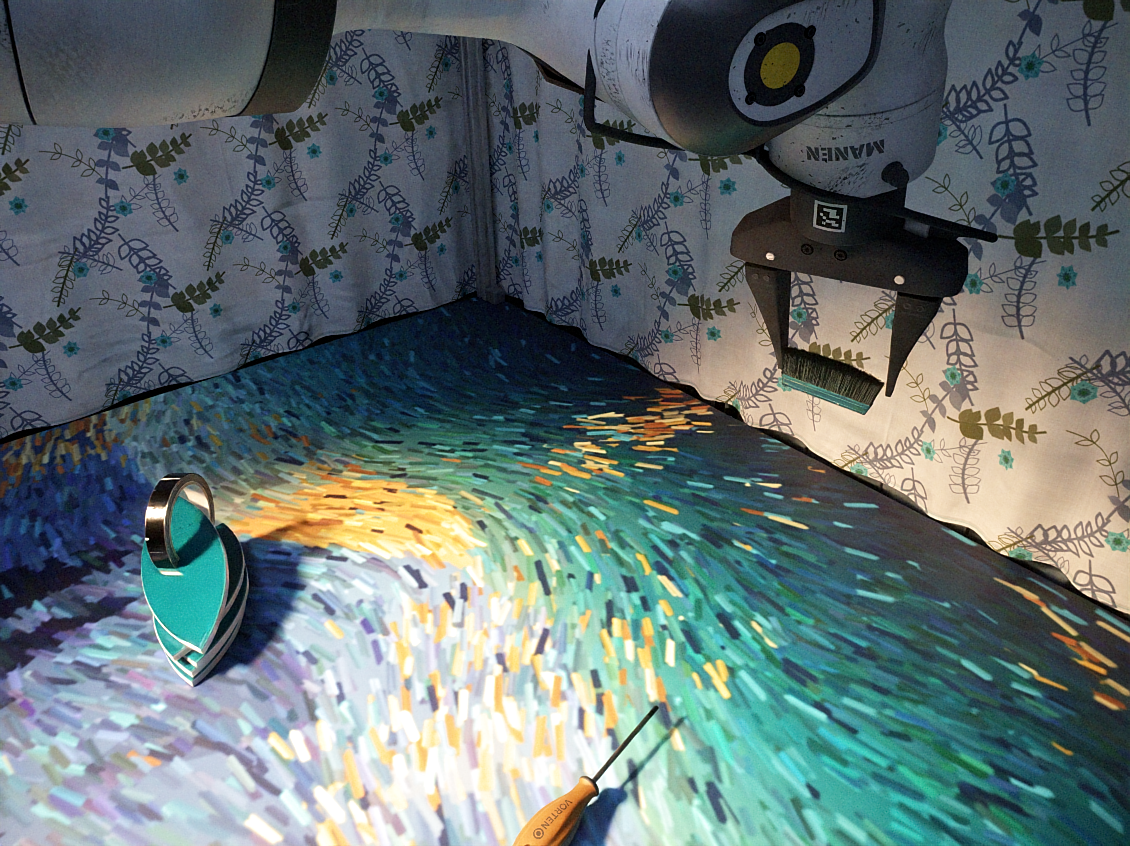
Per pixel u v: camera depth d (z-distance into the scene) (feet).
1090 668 2.395
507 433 3.630
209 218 3.852
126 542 2.996
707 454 3.455
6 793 2.085
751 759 2.156
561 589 2.746
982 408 2.765
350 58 4.002
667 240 3.683
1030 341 2.574
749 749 2.183
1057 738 2.185
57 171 3.386
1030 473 2.672
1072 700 2.295
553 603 2.688
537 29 1.253
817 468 3.349
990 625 2.560
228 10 0.715
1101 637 2.502
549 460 3.435
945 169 2.611
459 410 3.816
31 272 3.430
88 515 3.144
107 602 2.716
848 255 1.486
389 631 2.588
